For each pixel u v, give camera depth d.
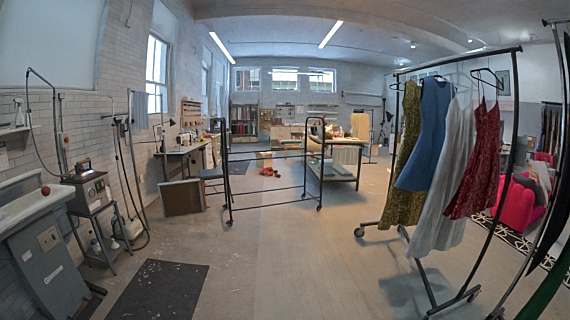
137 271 1.326
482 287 0.937
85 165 1.443
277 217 2.515
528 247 1.058
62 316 0.487
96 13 1.200
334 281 1.414
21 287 0.387
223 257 1.705
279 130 7.318
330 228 2.233
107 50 1.551
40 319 0.395
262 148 7.889
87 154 1.473
